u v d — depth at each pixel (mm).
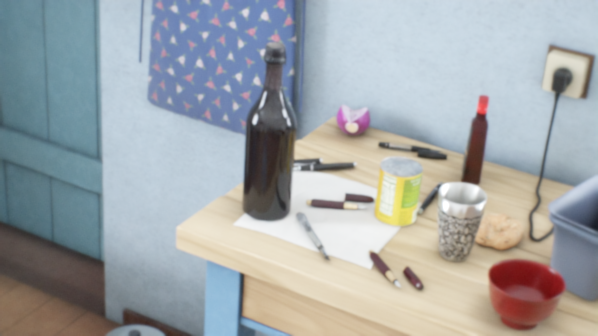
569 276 1796
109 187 2810
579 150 2138
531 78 2130
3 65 3127
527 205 2066
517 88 2152
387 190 1933
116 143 2739
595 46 2043
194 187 2667
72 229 3245
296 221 1951
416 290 1783
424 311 1731
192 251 1911
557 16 2057
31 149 3172
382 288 1781
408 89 2273
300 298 1896
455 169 2178
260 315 1957
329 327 1888
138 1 2534
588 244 1741
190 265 2773
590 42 2045
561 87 2041
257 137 1866
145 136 2682
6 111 3193
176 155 2656
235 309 1968
